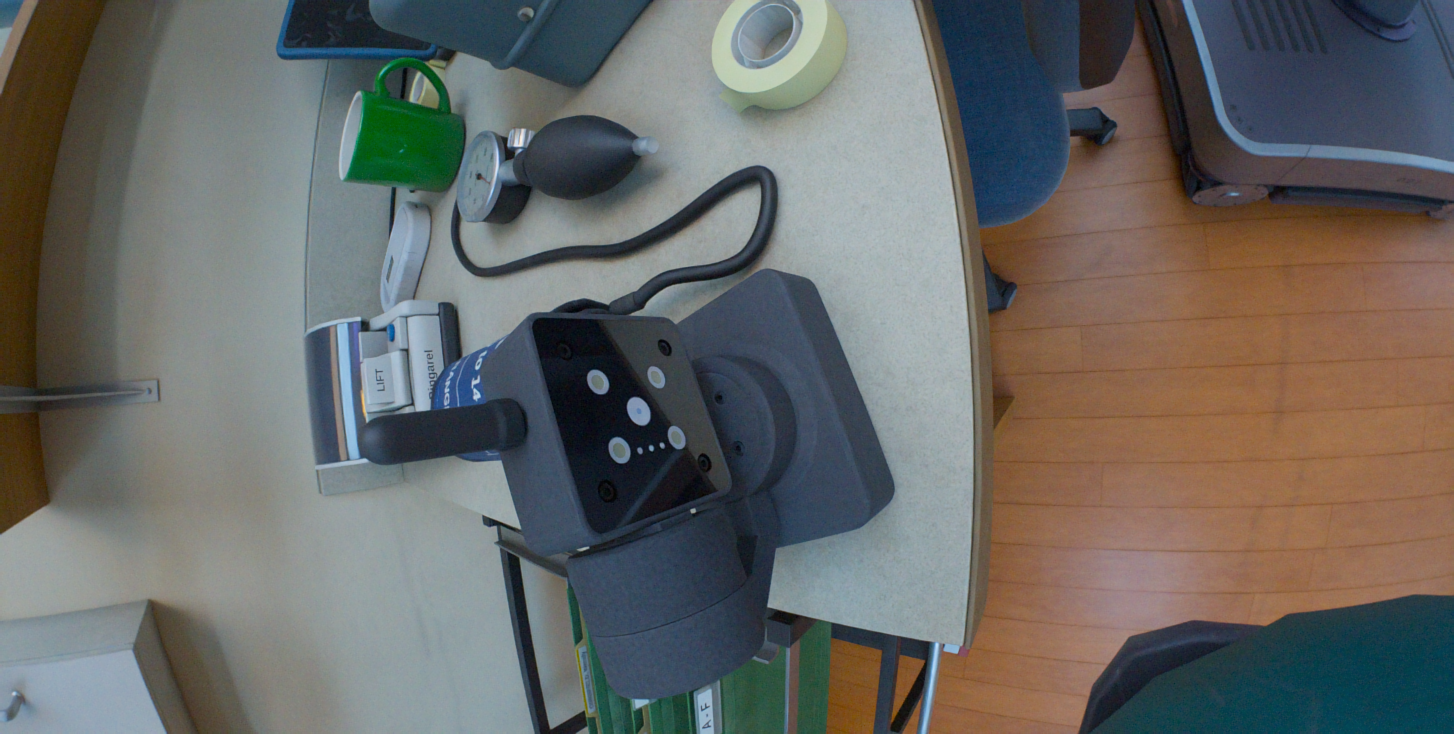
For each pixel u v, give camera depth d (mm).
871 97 166
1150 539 610
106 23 204
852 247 177
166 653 285
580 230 276
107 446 270
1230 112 323
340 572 463
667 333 146
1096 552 669
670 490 123
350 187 467
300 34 339
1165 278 583
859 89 168
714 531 117
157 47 267
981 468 154
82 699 149
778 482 168
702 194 211
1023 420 748
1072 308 685
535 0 198
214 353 368
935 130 153
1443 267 219
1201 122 379
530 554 523
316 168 432
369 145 311
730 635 107
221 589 351
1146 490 617
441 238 408
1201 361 554
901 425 170
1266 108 292
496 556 631
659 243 237
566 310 206
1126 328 631
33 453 189
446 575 570
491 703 594
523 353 109
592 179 224
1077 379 687
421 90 407
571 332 119
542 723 591
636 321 138
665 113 230
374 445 83
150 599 286
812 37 158
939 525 163
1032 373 735
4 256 136
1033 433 738
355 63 451
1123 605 633
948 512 160
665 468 124
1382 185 233
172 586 308
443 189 392
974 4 359
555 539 107
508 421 106
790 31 183
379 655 483
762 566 150
